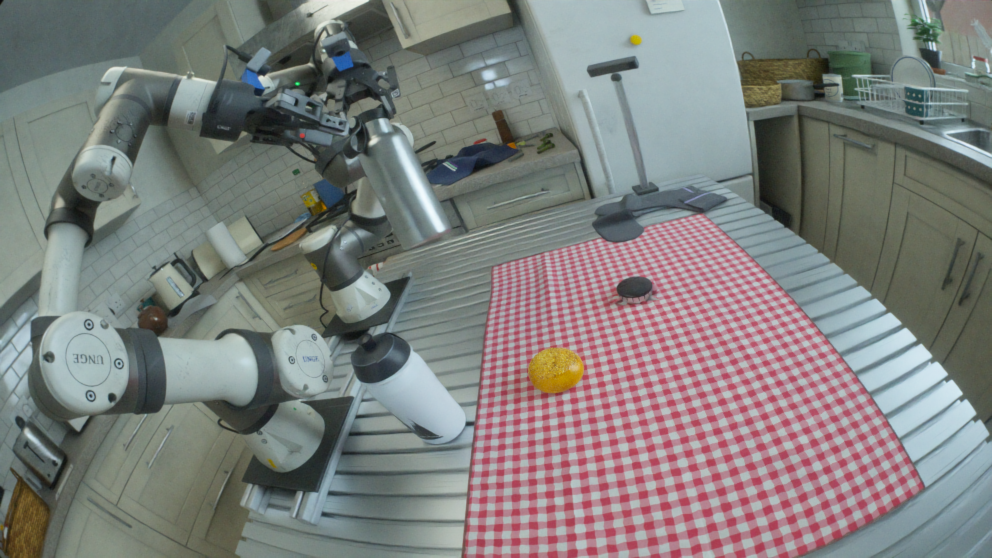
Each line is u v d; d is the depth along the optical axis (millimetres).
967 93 402
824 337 357
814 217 1108
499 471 366
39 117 356
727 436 311
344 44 384
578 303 594
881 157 649
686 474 294
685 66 824
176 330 892
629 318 521
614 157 1001
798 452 259
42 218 476
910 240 634
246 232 1508
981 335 380
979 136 389
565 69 849
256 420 365
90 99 615
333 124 354
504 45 1288
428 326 675
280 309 1403
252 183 1607
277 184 1624
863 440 230
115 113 152
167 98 205
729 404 343
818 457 244
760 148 1243
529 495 329
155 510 541
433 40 1059
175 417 794
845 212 917
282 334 325
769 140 1151
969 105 420
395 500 359
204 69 956
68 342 100
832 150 863
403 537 311
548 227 899
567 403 424
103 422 498
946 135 412
